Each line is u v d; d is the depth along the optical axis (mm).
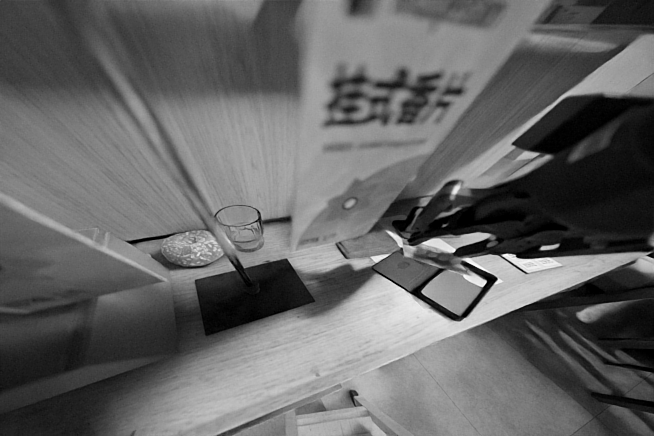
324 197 95
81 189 215
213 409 183
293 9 141
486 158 403
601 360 907
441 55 53
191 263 276
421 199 499
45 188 203
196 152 215
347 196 101
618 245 107
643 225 72
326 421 567
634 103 87
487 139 346
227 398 189
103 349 129
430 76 57
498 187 111
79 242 71
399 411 737
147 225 295
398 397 769
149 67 146
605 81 317
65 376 115
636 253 381
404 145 80
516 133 355
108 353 131
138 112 54
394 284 299
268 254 332
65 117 158
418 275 309
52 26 119
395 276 305
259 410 184
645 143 60
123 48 134
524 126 343
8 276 75
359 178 91
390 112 64
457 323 257
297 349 225
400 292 289
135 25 127
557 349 934
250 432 677
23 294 88
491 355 900
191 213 299
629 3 138
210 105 179
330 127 62
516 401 777
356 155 77
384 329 247
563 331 1002
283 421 702
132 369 203
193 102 173
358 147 73
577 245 123
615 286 776
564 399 790
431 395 778
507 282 312
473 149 361
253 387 197
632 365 836
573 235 112
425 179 408
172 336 217
